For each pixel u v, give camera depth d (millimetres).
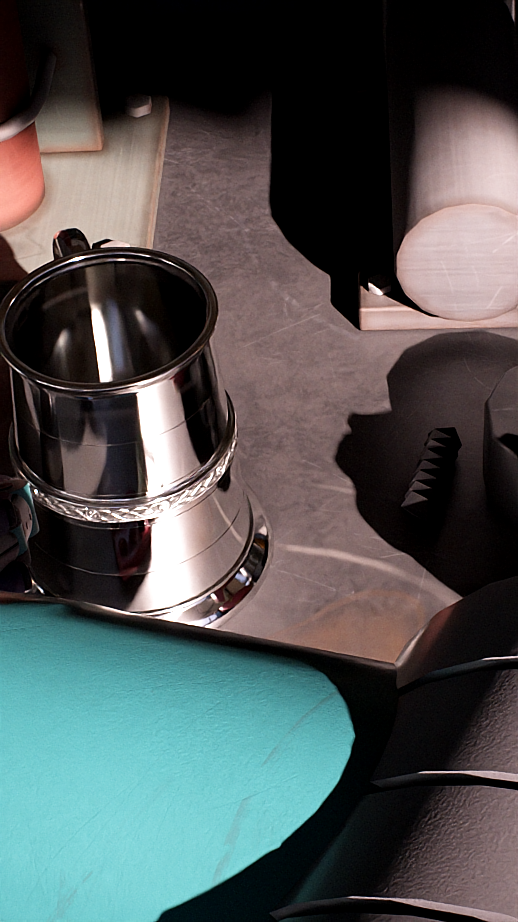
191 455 697
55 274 713
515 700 190
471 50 896
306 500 790
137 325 742
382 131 987
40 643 227
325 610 745
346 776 195
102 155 964
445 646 207
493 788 181
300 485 797
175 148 986
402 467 801
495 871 172
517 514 764
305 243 919
